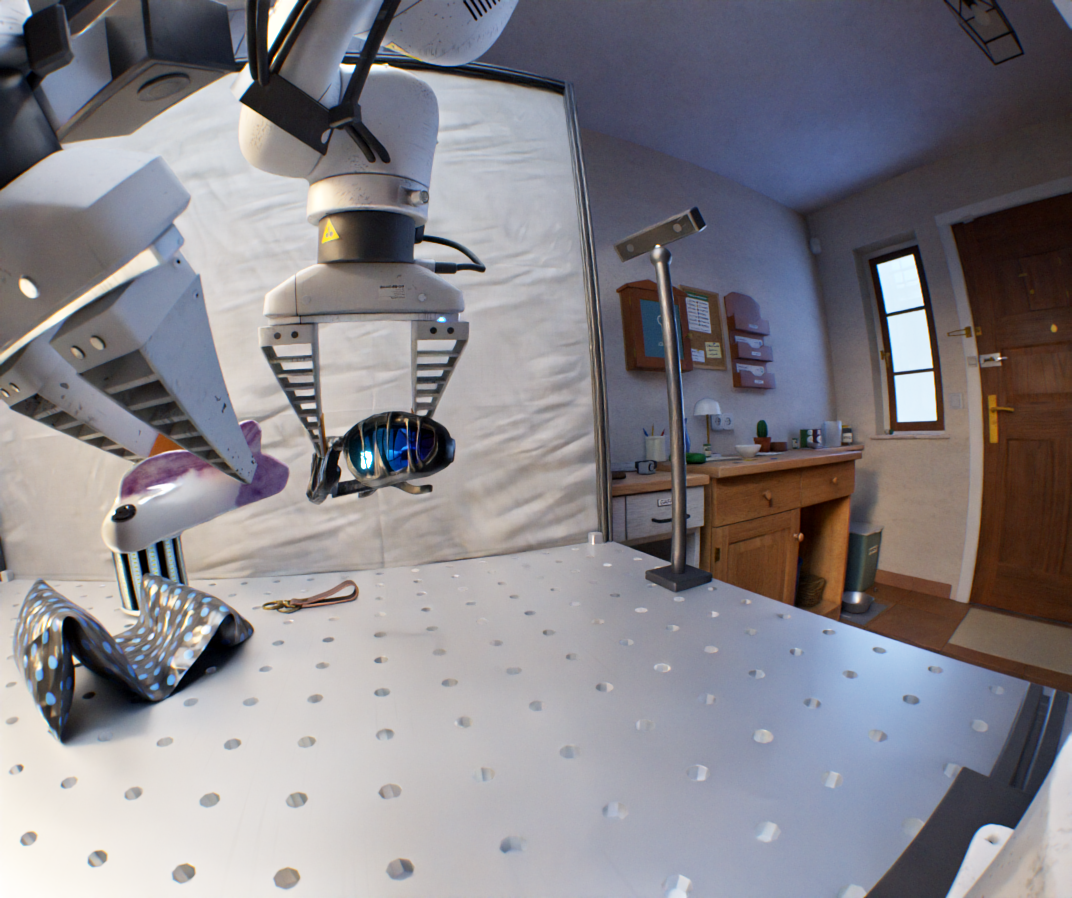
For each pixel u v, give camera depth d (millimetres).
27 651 136
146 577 321
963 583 1387
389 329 583
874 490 1968
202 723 193
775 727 190
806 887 83
